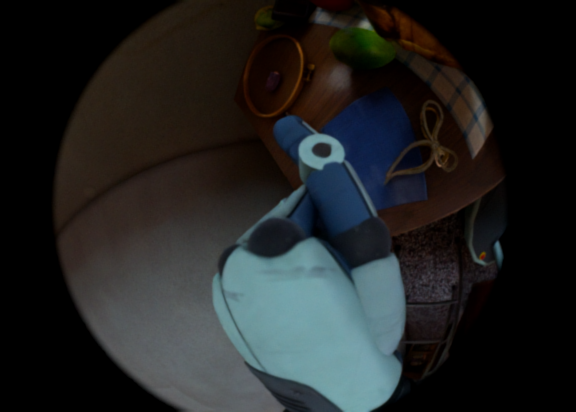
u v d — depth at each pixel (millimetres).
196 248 359
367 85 95
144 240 283
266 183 559
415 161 93
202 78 220
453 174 59
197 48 129
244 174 530
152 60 81
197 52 140
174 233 342
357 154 145
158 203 344
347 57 65
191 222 380
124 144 200
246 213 475
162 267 286
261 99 226
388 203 135
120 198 267
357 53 55
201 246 369
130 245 249
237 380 191
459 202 58
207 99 294
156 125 249
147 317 186
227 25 101
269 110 225
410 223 118
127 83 78
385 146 115
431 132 66
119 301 145
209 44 135
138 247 264
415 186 101
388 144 111
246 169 542
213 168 480
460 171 50
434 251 495
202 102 293
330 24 61
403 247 702
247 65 193
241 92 261
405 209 120
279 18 67
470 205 187
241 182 511
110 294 130
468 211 201
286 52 134
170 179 388
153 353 116
